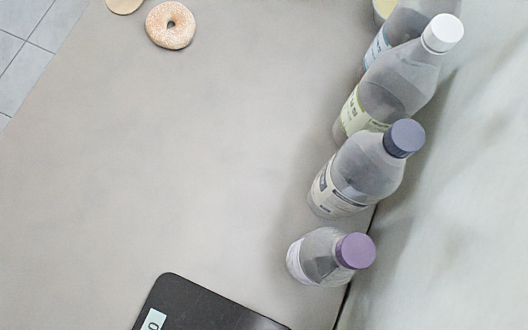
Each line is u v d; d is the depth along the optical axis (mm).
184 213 591
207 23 680
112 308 549
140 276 563
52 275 555
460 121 454
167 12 656
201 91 645
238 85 653
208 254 577
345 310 561
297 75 665
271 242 588
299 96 655
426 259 389
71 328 539
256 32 682
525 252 258
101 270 561
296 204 606
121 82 640
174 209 591
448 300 321
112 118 623
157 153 613
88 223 577
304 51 678
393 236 503
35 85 629
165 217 587
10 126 608
